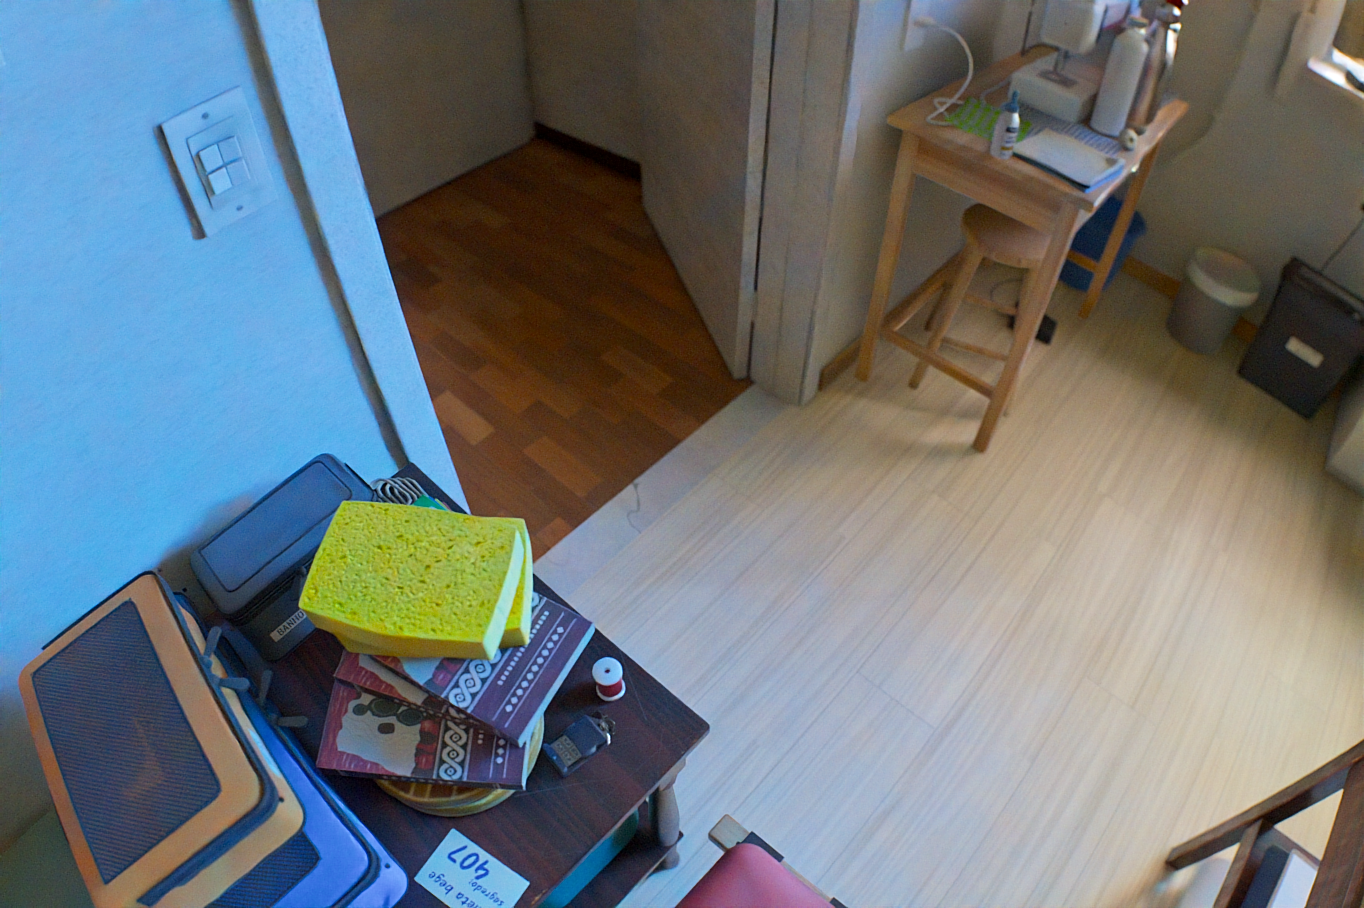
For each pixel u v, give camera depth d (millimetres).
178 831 463
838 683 1459
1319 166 1684
